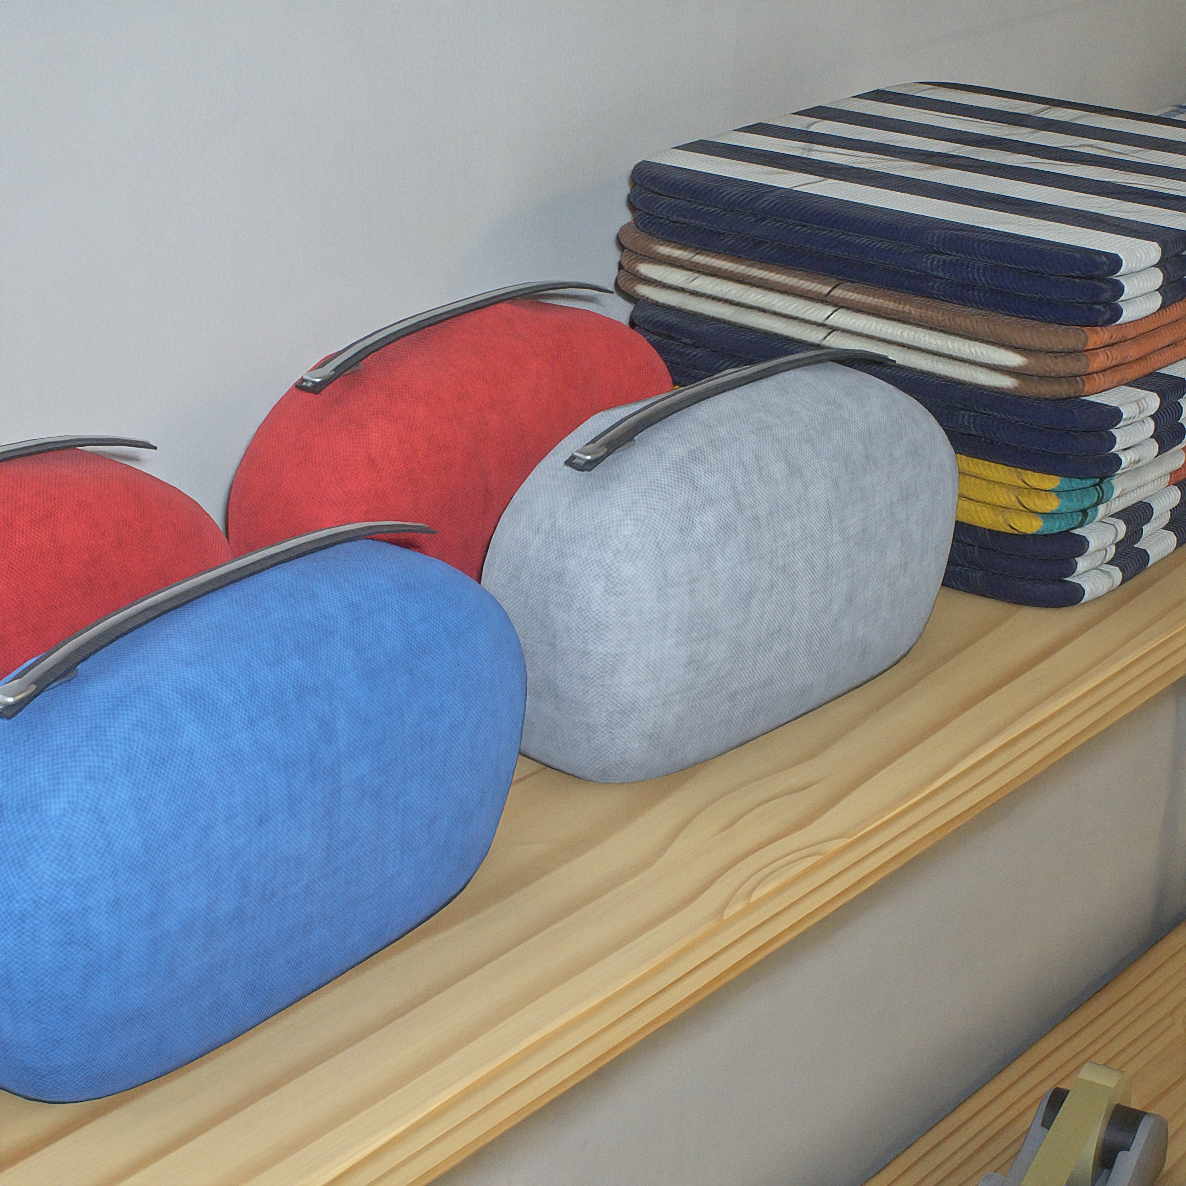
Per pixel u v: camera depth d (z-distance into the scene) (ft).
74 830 2.005
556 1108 4.024
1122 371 3.085
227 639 2.139
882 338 3.119
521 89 3.357
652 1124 4.266
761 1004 4.456
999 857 5.062
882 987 4.802
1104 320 3.015
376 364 2.831
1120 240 3.067
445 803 2.337
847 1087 4.790
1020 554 3.111
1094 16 4.524
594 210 3.541
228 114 2.961
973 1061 5.201
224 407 3.072
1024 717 2.839
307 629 2.191
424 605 2.302
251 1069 2.153
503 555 2.605
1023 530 3.093
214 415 3.062
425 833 2.321
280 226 3.071
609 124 3.520
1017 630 3.056
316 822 2.191
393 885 2.308
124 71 2.824
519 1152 3.972
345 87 3.100
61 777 2.013
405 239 3.251
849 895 2.594
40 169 2.765
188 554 2.528
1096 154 3.459
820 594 2.742
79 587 2.417
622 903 2.431
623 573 2.552
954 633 3.039
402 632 2.271
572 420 2.952
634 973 2.321
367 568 2.292
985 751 2.764
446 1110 2.133
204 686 2.092
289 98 3.031
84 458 2.517
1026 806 5.102
